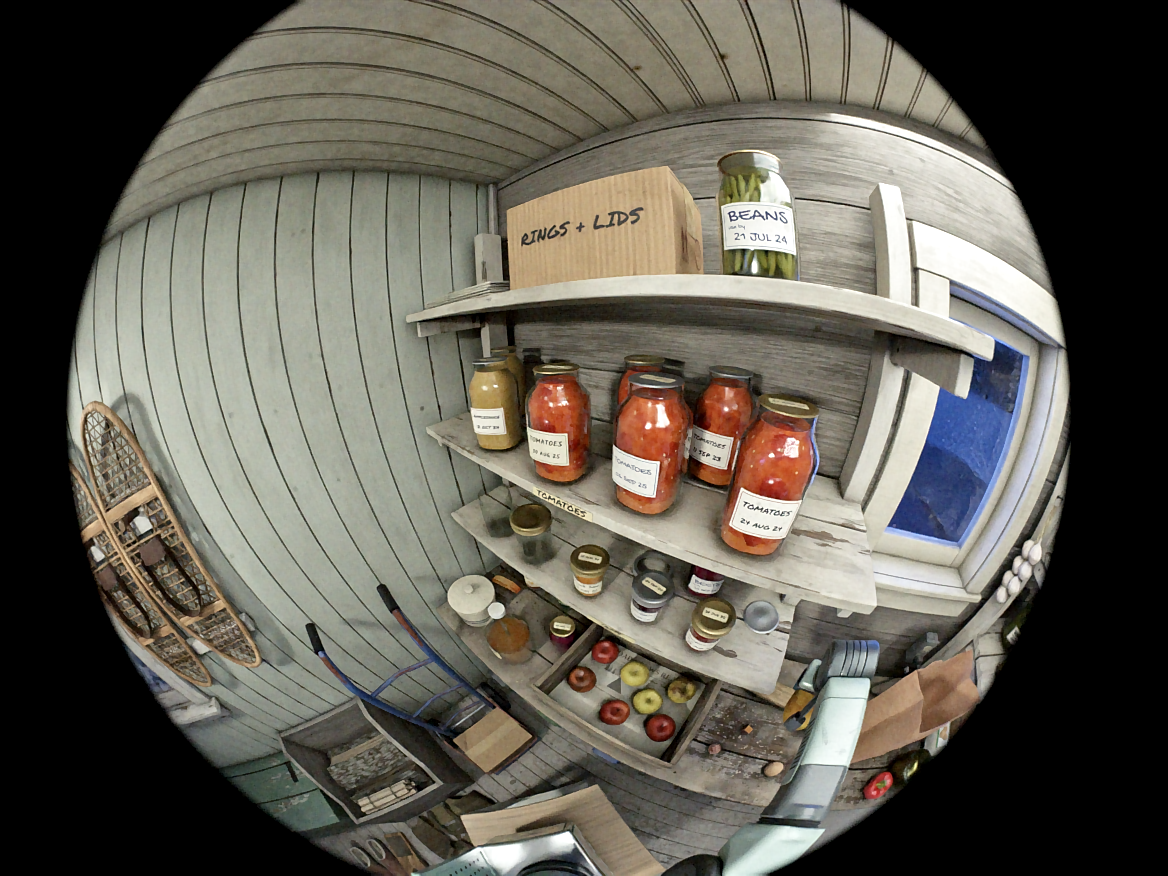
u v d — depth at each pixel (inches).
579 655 22.73
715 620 13.12
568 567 22.98
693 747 12.11
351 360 19.92
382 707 15.70
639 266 9.69
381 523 24.48
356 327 19.71
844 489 11.86
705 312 17.84
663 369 21.43
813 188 9.43
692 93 9.35
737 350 17.27
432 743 24.35
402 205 18.95
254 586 12.36
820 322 12.84
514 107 11.84
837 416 13.64
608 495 15.40
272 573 14.34
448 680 33.90
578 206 10.04
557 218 10.81
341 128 7.98
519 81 9.06
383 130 10.39
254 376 13.03
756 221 6.27
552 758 25.97
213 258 7.04
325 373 18.25
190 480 8.13
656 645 15.16
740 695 16.16
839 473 14.22
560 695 19.53
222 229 6.67
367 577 23.20
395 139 12.06
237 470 12.29
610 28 4.46
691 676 19.58
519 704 37.66
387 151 13.22
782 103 6.97
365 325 20.18
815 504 12.03
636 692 19.21
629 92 10.42
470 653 37.56
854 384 12.30
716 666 12.55
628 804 14.89
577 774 22.44
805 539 9.99
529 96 10.82
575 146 18.12
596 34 5.02
